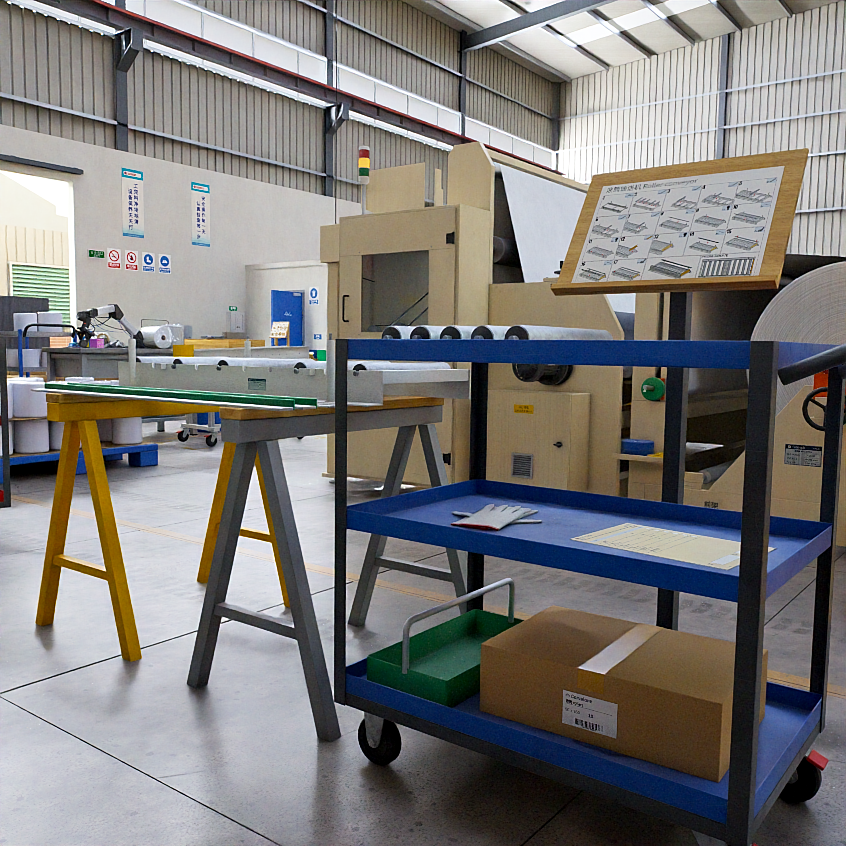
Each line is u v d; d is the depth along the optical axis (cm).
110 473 542.8
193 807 151.6
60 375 714.2
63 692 200.8
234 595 280.9
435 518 171.8
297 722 186.5
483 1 2387.5
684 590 122.3
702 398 611.1
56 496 237.9
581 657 149.5
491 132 2759.8
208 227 1859.6
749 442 115.0
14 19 1510.6
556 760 137.3
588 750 142.1
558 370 413.0
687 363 119.8
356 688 163.5
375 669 166.5
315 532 378.2
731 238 177.7
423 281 470.8
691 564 137.4
